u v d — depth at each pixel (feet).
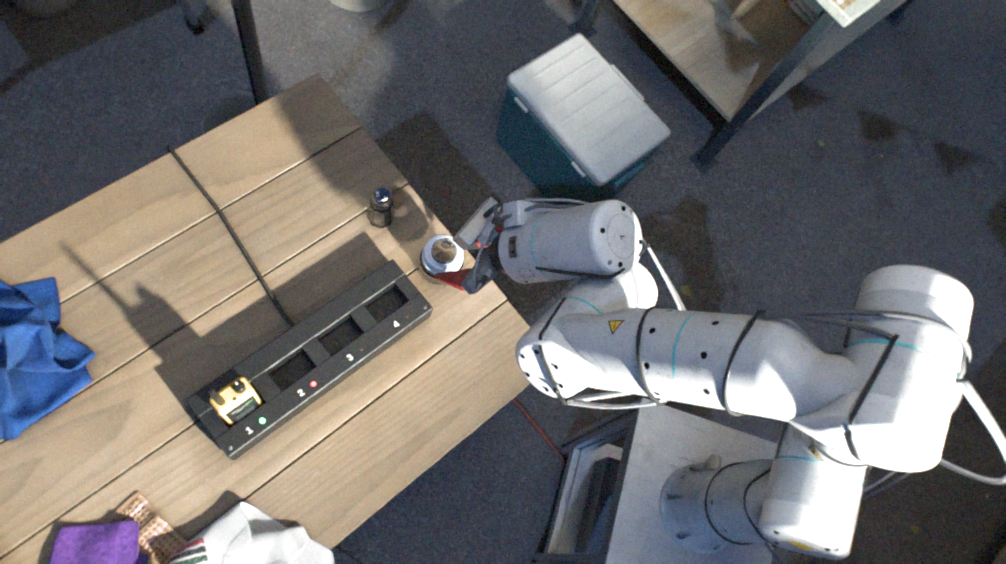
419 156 7.139
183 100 6.862
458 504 6.084
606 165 6.288
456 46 7.672
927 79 8.829
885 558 6.641
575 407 6.567
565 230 3.095
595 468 5.854
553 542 5.686
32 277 3.729
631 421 4.704
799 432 3.261
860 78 8.625
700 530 4.111
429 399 3.904
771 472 3.409
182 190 4.040
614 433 5.241
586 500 5.794
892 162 8.274
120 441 3.546
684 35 7.293
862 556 6.605
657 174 7.605
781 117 8.189
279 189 4.151
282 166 4.203
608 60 7.997
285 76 7.158
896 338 2.165
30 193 6.289
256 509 3.551
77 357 3.611
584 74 6.578
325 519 3.602
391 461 3.757
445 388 3.941
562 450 6.309
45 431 3.499
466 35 7.745
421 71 7.482
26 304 3.593
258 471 3.618
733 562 4.392
